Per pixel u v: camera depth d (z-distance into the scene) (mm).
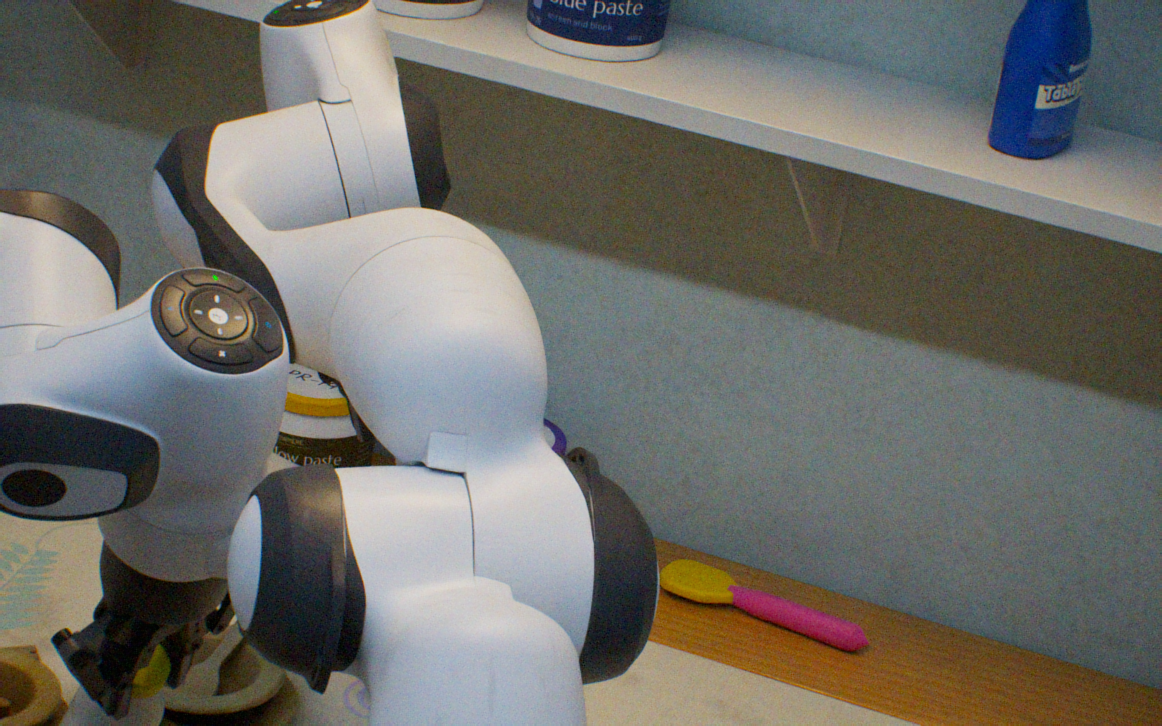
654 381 2196
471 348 1327
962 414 2104
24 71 2321
